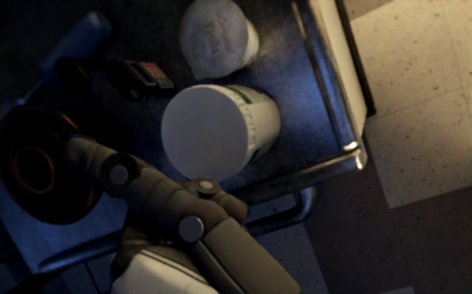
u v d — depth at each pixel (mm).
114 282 193
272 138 420
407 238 1406
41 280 994
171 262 192
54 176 437
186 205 200
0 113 546
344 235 1466
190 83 459
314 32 378
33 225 600
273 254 1574
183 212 198
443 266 1405
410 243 1409
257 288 182
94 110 505
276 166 465
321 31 379
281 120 445
